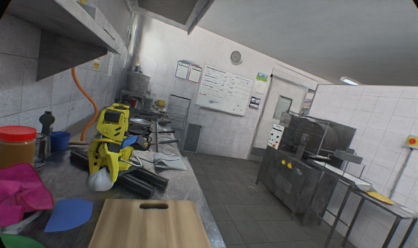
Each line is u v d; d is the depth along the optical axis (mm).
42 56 668
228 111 3882
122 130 438
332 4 1747
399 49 2201
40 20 469
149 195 600
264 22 2461
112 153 403
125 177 633
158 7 1705
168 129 1881
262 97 4085
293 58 3587
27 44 595
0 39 475
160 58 3215
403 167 1810
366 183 1863
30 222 407
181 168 883
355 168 2227
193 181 800
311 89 4438
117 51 725
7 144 480
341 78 3910
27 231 384
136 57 3087
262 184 3119
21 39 563
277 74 3987
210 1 1301
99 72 1409
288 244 1805
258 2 2041
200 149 3906
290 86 4190
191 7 1525
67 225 423
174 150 1303
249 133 4210
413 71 2681
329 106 2707
